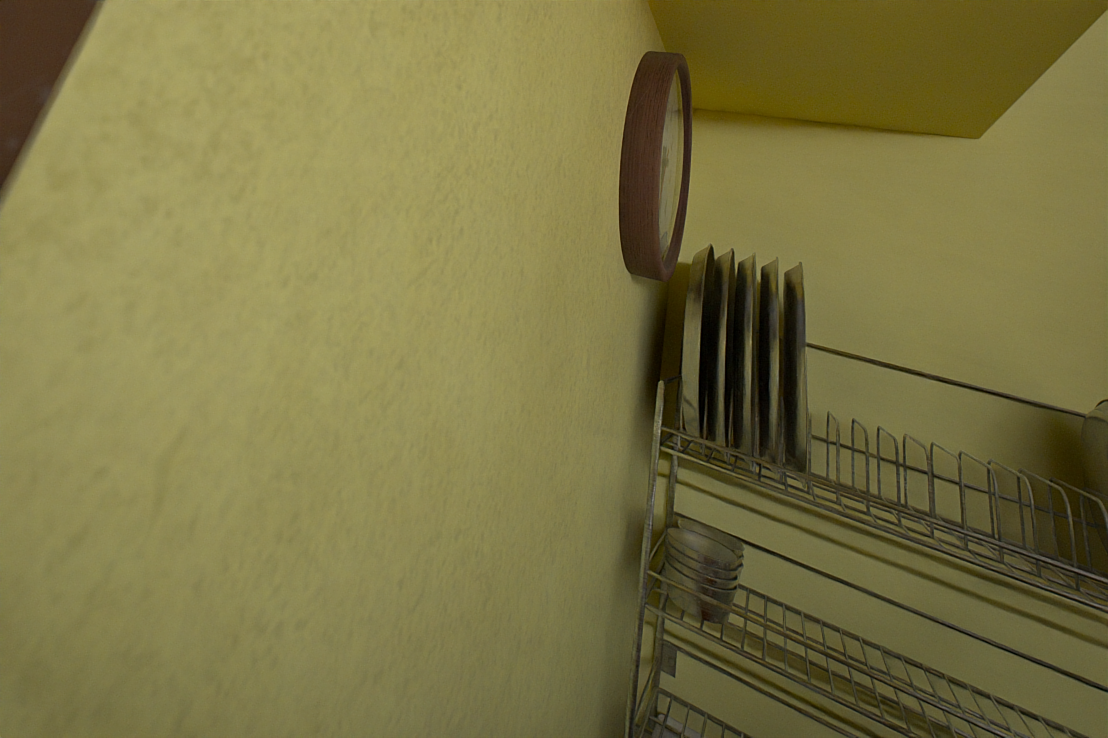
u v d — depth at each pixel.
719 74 1.013
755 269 0.966
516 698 0.471
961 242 0.947
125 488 0.179
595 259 0.637
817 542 0.867
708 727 0.832
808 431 0.770
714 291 0.837
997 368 0.870
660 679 0.871
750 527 0.903
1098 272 0.871
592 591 0.669
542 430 0.505
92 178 0.168
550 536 0.533
